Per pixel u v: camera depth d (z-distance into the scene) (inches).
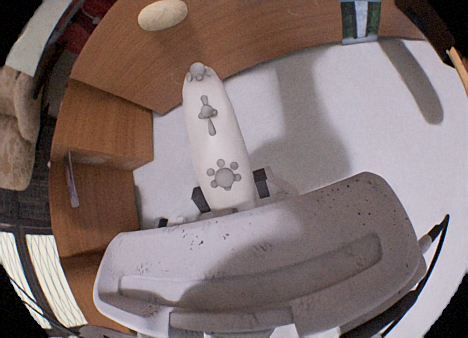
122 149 19.83
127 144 20.81
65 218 13.17
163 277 2.66
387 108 11.98
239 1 9.02
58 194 13.03
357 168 13.44
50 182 12.04
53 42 8.23
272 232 2.93
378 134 12.53
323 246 2.33
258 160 18.02
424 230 8.13
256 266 2.47
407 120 10.64
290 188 4.06
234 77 20.59
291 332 12.90
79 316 18.85
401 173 10.93
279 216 3.16
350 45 13.86
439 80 6.45
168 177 23.56
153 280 2.71
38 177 27.39
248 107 19.21
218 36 12.88
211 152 4.08
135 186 27.48
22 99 7.59
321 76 15.66
